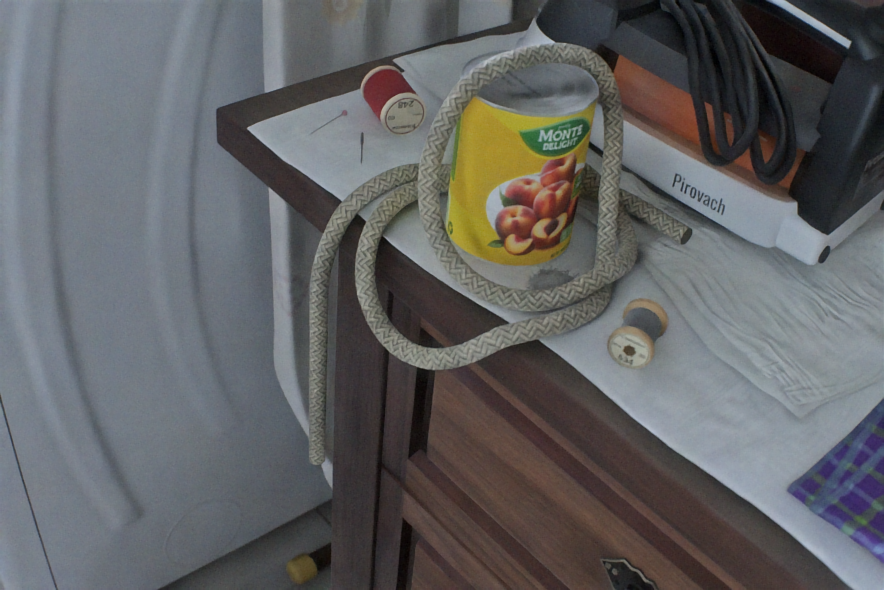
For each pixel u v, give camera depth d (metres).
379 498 0.800
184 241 0.983
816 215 0.609
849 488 0.491
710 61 0.633
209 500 1.222
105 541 1.135
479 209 0.595
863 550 0.466
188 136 0.919
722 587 0.539
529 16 1.015
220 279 1.047
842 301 0.613
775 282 0.621
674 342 0.574
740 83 0.613
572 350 0.561
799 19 0.606
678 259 0.628
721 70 0.652
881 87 0.572
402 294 0.626
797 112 0.619
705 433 0.520
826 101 0.619
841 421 0.536
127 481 1.109
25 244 0.857
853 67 0.585
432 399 0.688
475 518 0.702
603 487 0.590
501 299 0.575
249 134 0.707
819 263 0.641
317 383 0.699
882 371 0.566
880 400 0.551
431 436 0.705
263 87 0.952
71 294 0.927
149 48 0.845
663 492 0.506
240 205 1.012
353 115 0.733
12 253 0.855
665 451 0.512
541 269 0.603
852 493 0.488
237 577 1.305
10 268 0.864
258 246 1.058
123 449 1.079
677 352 0.568
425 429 0.725
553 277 0.592
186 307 1.030
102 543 1.133
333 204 0.652
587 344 0.566
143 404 1.065
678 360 0.563
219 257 1.030
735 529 0.476
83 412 1.005
